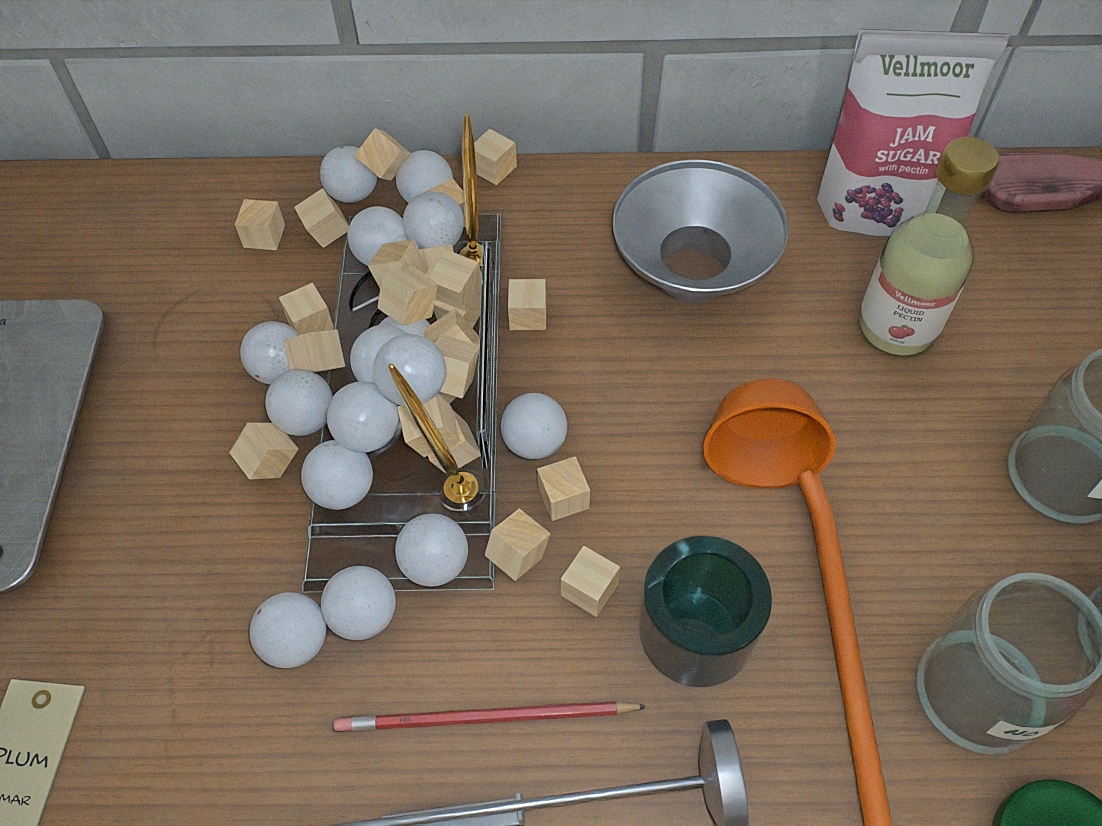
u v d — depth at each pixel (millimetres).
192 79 804
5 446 676
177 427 703
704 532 657
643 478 678
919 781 575
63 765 586
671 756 584
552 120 840
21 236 796
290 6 749
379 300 682
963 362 723
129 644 623
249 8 750
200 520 666
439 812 551
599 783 577
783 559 647
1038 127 848
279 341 693
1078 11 755
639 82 808
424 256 729
